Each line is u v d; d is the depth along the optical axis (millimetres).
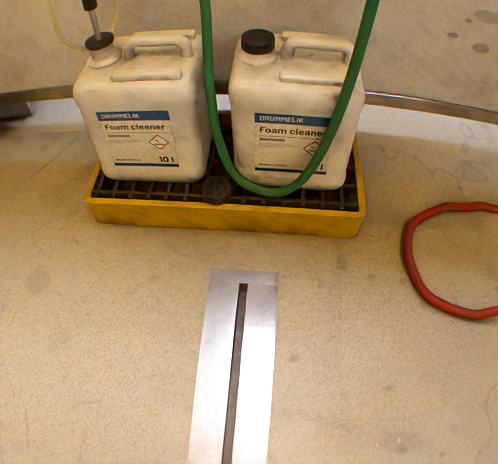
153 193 861
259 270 863
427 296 802
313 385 735
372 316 804
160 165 823
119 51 703
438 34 756
